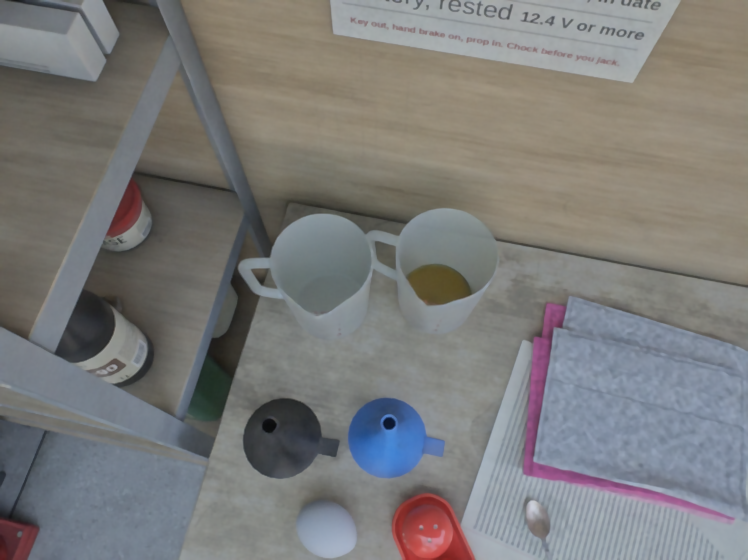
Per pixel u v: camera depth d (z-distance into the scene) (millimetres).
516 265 899
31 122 549
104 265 897
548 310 863
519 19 529
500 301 876
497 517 759
